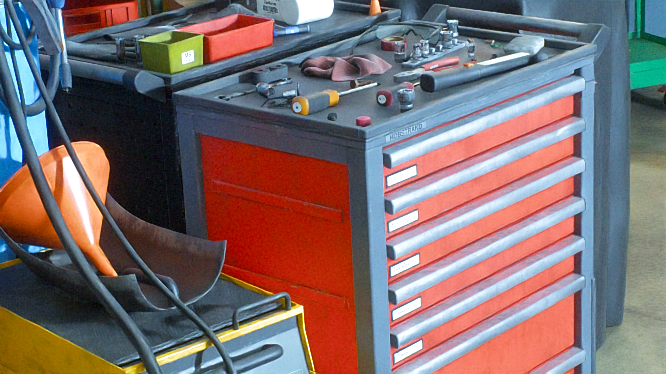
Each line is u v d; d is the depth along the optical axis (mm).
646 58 6221
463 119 2924
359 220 2761
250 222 2966
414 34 3342
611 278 4186
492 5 3598
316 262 2879
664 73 6110
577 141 3223
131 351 2582
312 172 2825
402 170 2819
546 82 3116
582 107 3197
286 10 3601
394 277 2856
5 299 2822
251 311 2717
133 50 3387
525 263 3146
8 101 2735
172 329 2659
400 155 2761
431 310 2946
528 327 3217
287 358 2710
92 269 2629
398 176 2812
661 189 5357
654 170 5551
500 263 3103
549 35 3599
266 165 2898
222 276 2871
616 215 4138
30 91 2977
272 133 2850
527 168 3117
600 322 4050
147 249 2880
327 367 2933
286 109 2903
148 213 3337
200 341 2589
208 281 2725
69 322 2709
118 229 2721
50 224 2793
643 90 6539
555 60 3087
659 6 6646
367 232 2756
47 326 2697
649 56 6248
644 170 5557
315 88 3034
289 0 3583
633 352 4146
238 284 2838
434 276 2896
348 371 2899
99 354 2577
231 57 3277
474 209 2961
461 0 3635
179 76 3160
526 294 3191
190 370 2592
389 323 2868
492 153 2999
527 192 3077
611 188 4109
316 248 2869
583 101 3194
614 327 4302
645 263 4731
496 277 3084
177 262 2818
